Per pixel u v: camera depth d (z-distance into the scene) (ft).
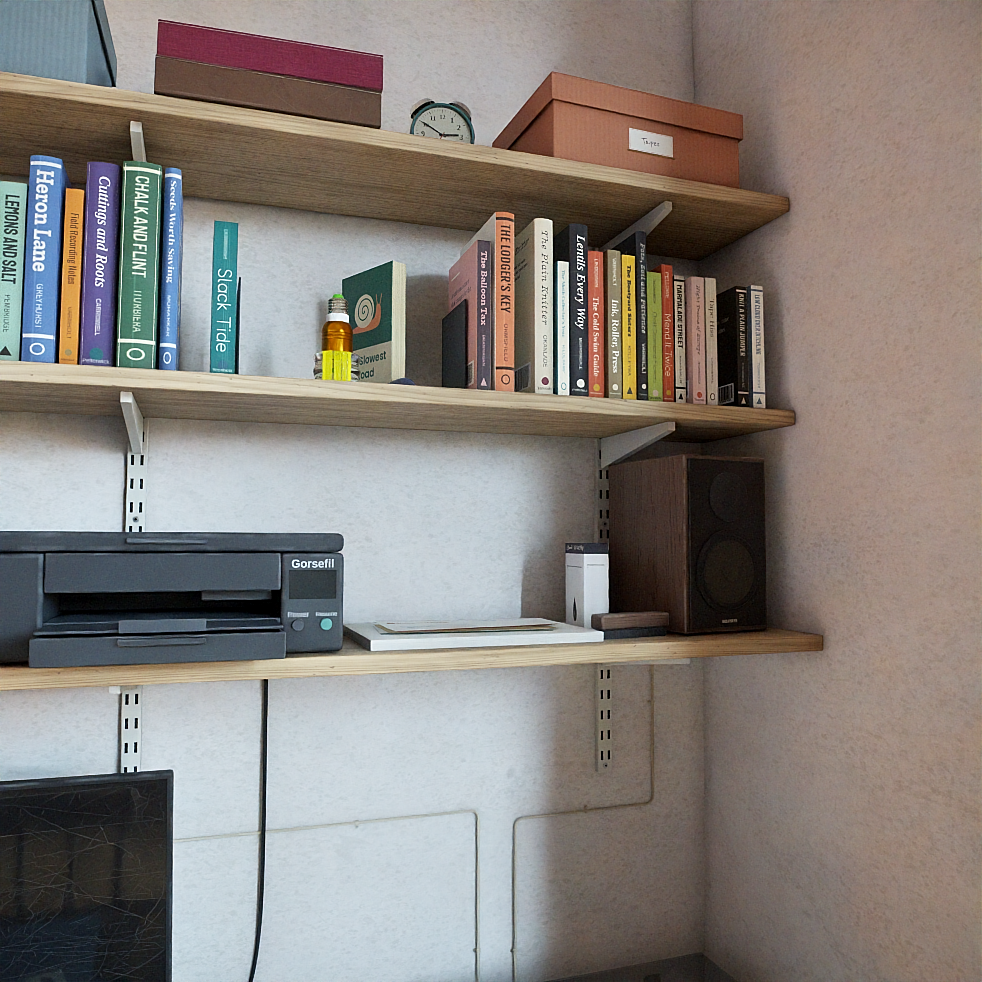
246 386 3.136
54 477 3.640
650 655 3.446
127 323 3.035
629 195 3.840
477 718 4.211
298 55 3.248
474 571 4.249
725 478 3.799
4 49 2.970
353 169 3.574
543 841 4.290
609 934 4.382
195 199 3.900
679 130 3.887
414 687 4.114
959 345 3.104
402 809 4.061
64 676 2.733
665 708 4.563
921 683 3.237
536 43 4.530
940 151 3.195
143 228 3.068
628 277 3.737
